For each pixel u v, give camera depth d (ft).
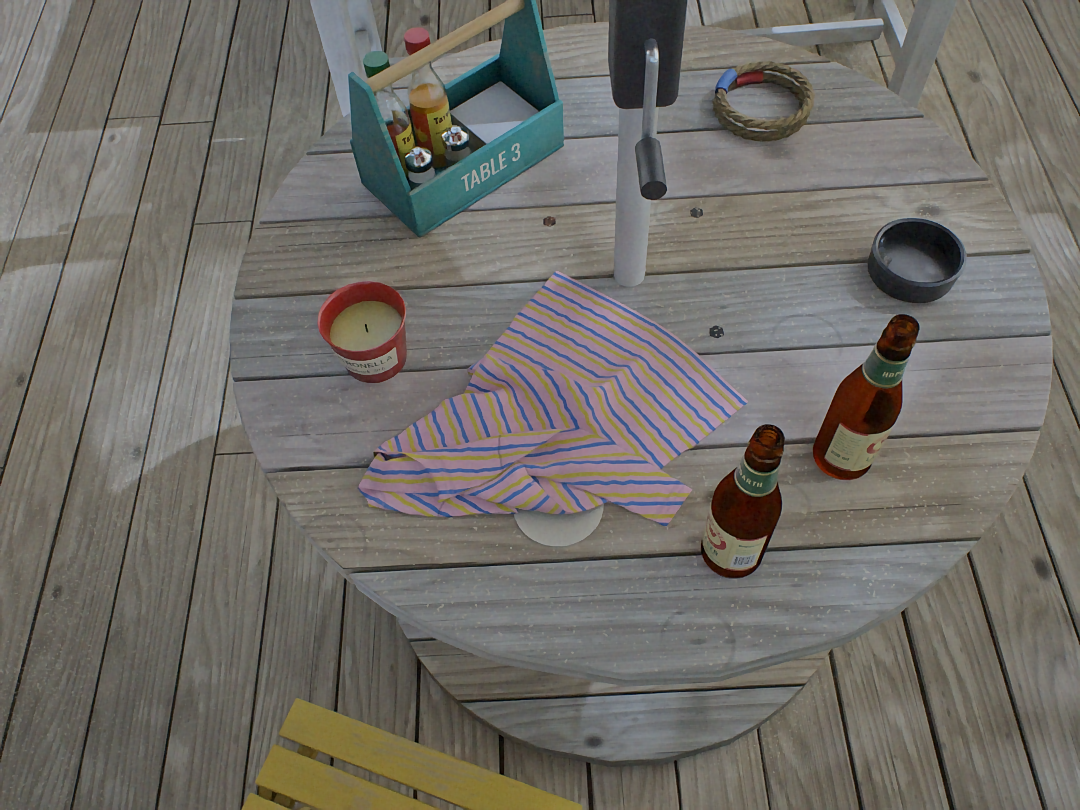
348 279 3.710
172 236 7.071
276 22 8.366
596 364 3.433
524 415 3.332
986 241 3.662
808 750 4.944
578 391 3.272
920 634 5.239
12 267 6.985
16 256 7.041
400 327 3.252
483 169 3.779
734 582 2.983
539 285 3.652
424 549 3.094
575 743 4.878
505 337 3.521
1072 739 4.911
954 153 3.918
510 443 3.224
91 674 5.336
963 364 3.371
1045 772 4.834
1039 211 6.809
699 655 2.867
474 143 3.931
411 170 3.645
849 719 5.019
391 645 5.345
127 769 5.055
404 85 4.301
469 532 3.118
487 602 2.987
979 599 5.333
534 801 3.499
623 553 3.056
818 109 4.090
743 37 4.366
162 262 6.940
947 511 3.079
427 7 8.377
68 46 8.321
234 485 5.934
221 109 7.794
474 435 3.278
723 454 3.227
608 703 4.977
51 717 5.219
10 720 5.235
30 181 7.454
